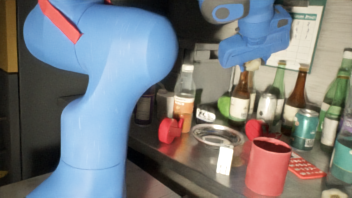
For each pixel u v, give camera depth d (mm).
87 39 378
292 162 725
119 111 417
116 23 366
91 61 384
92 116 406
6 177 1105
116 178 459
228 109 1014
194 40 1285
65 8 383
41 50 420
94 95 392
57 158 1170
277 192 573
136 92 406
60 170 453
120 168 463
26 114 1031
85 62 392
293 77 1069
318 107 991
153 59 364
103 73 378
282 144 609
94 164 429
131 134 805
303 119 786
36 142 1086
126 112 430
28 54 986
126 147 472
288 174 672
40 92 1050
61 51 402
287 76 1083
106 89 388
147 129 855
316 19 969
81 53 388
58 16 377
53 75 1071
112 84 384
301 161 739
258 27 679
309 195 592
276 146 620
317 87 1016
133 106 439
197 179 643
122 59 366
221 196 603
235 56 767
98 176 436
